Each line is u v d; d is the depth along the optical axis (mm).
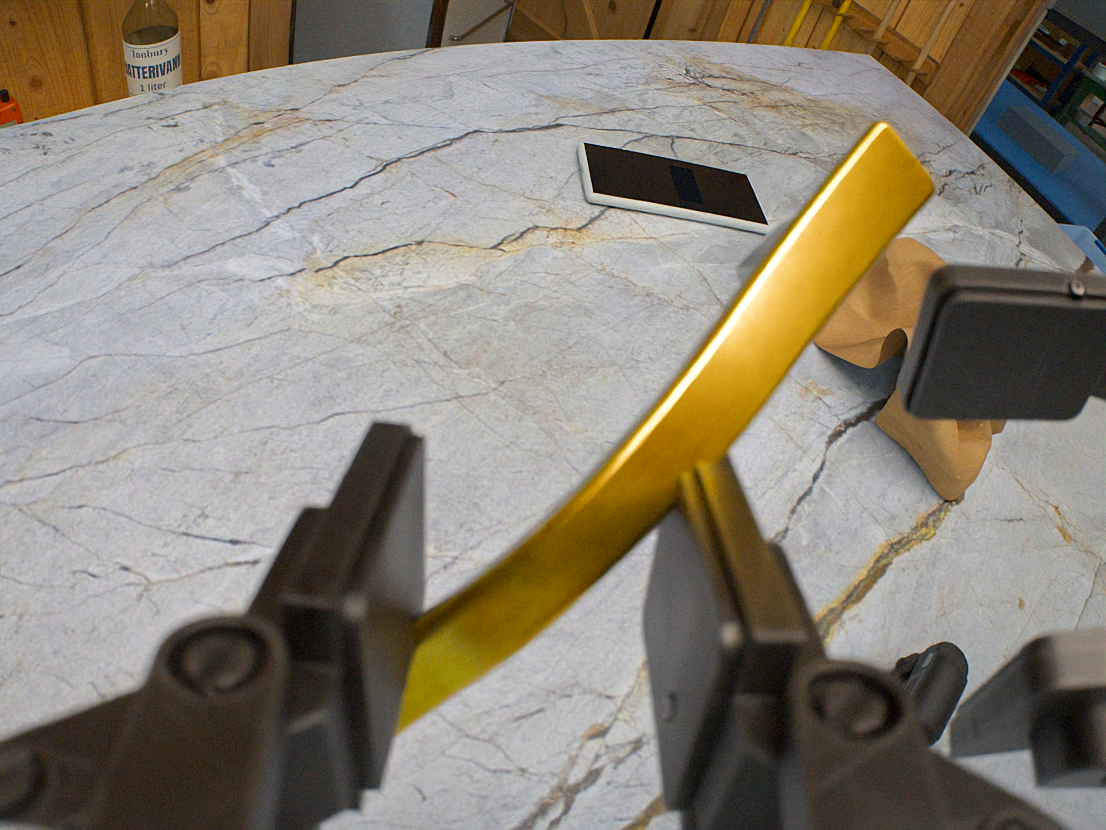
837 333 491
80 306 358
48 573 271
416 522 92
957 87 1155
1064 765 64
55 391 324
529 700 297
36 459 300
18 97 813
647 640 100
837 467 417
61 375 330
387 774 264
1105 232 2204
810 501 397
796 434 425
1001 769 316
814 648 71
